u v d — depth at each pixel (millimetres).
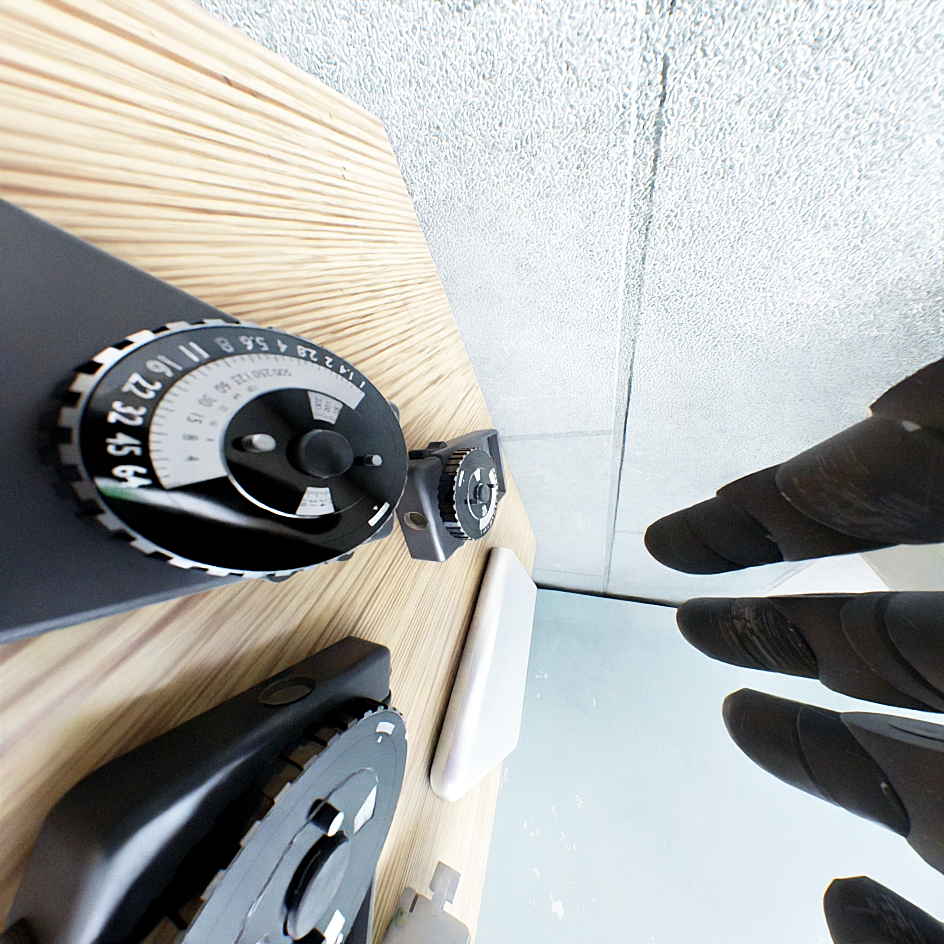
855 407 168
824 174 104
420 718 125
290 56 110
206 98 59
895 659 51
